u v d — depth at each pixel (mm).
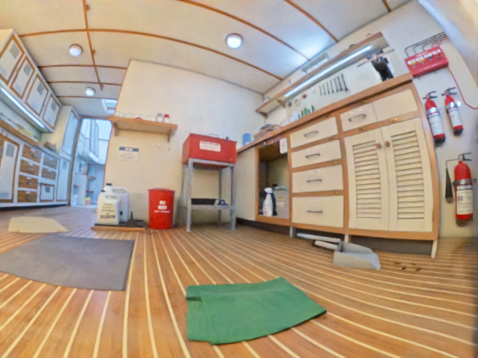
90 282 387
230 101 2284
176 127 1703
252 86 2388
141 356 181
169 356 197
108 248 747
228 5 1078
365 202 741
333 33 1192
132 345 203
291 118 1377
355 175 807
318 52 1529
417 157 487
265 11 1115
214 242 1105
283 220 1307
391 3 525
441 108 483
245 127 2350
